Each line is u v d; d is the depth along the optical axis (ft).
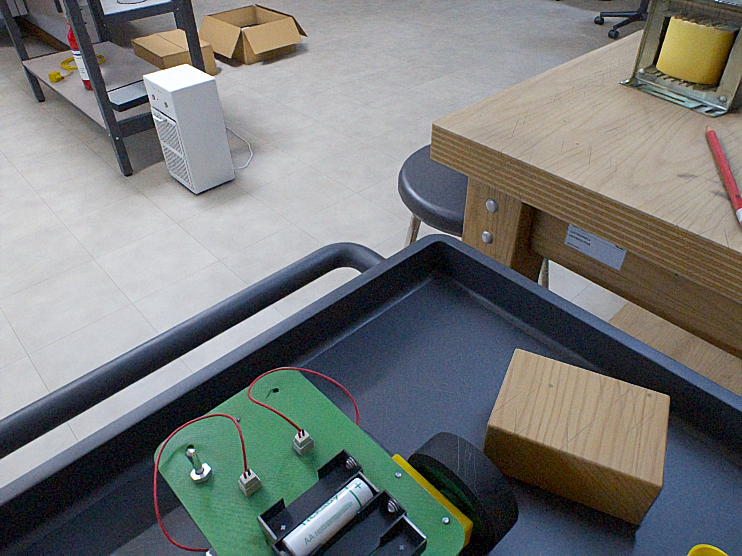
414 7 13.906
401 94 9.528
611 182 1.458
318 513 0.888
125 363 1.313
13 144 8.260
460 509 0.985
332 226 6.475
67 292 5.627
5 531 1.026
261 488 0.975
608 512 1.085
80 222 6.612
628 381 1.319
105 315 5.357
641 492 1.008
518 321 1.506
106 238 6.349
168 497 1.132
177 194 7.076
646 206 1.367
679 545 1.043
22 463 4.122
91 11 9.409
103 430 1.113
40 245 6.262
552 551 1.039
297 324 1.344
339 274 5.795
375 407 1.301
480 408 1.294
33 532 1.068
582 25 12.566
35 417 1.201
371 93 9.579
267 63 10.835
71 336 5.143
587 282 5.645
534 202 1.587
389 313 1.546
